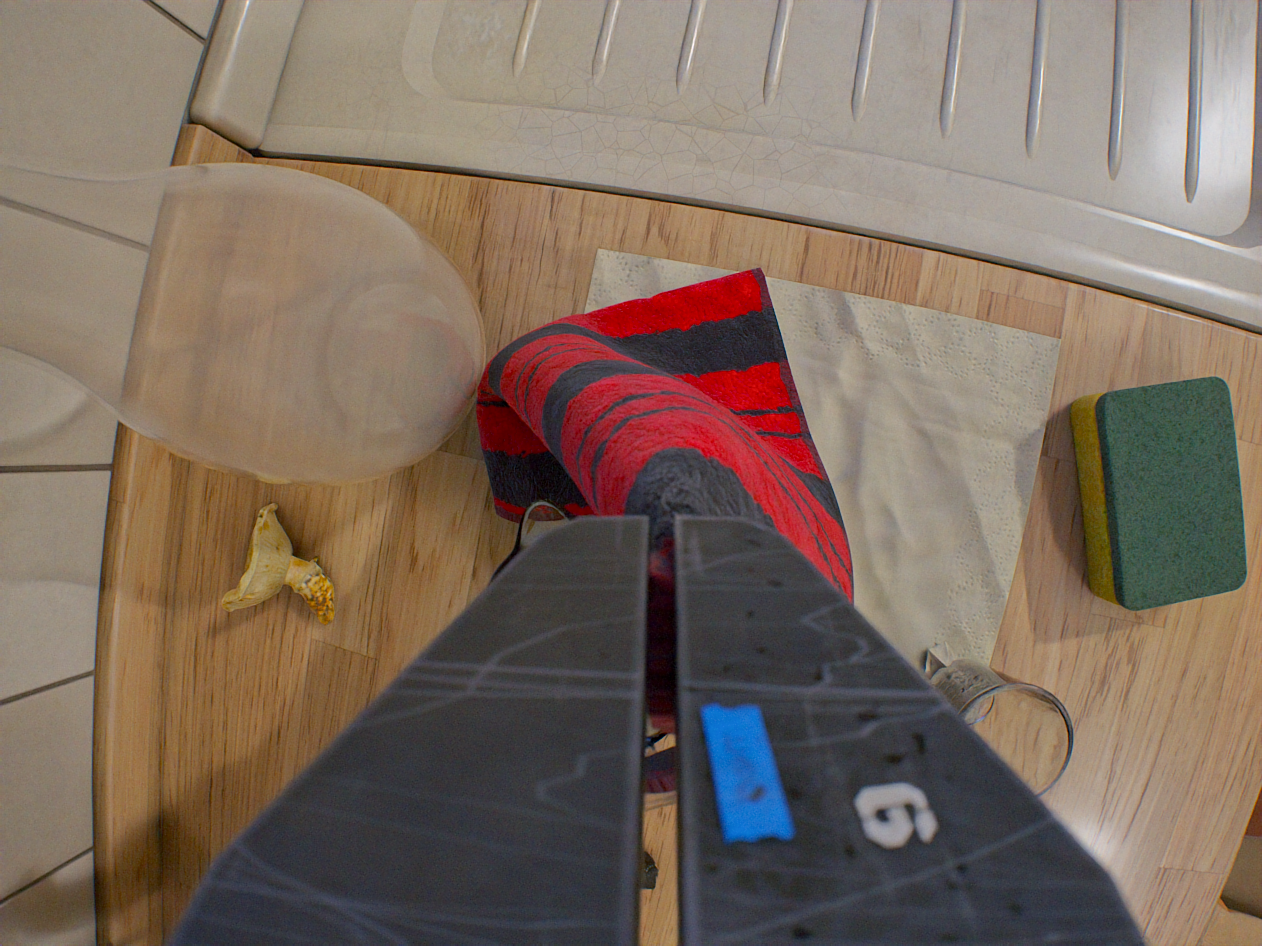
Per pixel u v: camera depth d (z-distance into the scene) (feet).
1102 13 0.974
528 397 0.715
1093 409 0.879
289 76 1.136
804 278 1.009
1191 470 0.830
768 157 1.015
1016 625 0.969
